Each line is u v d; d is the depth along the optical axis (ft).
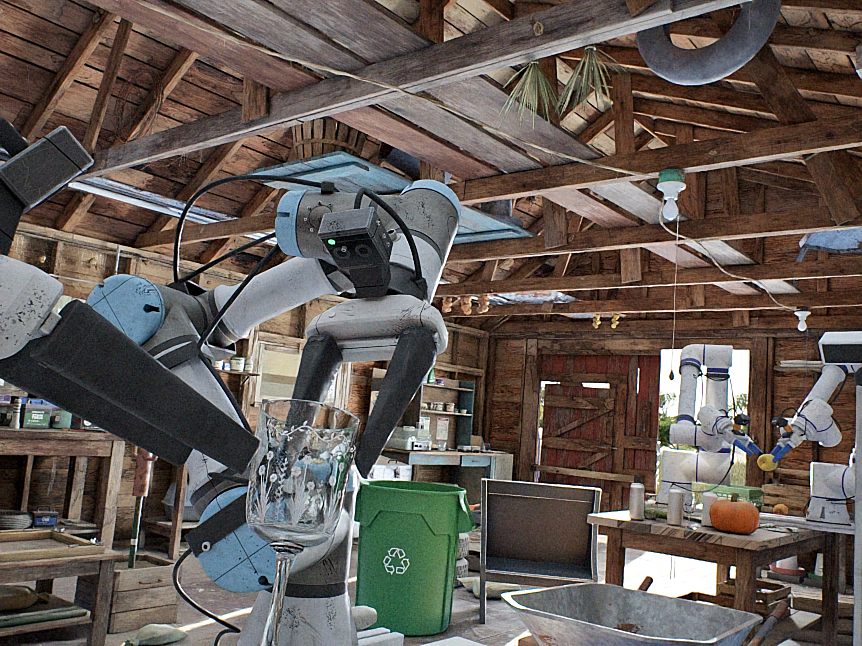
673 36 15.823
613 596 9.685
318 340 1.949
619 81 20.785
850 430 23.762
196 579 16.947
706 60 10.423
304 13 8.289
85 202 18.233
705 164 10.780
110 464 17.601
